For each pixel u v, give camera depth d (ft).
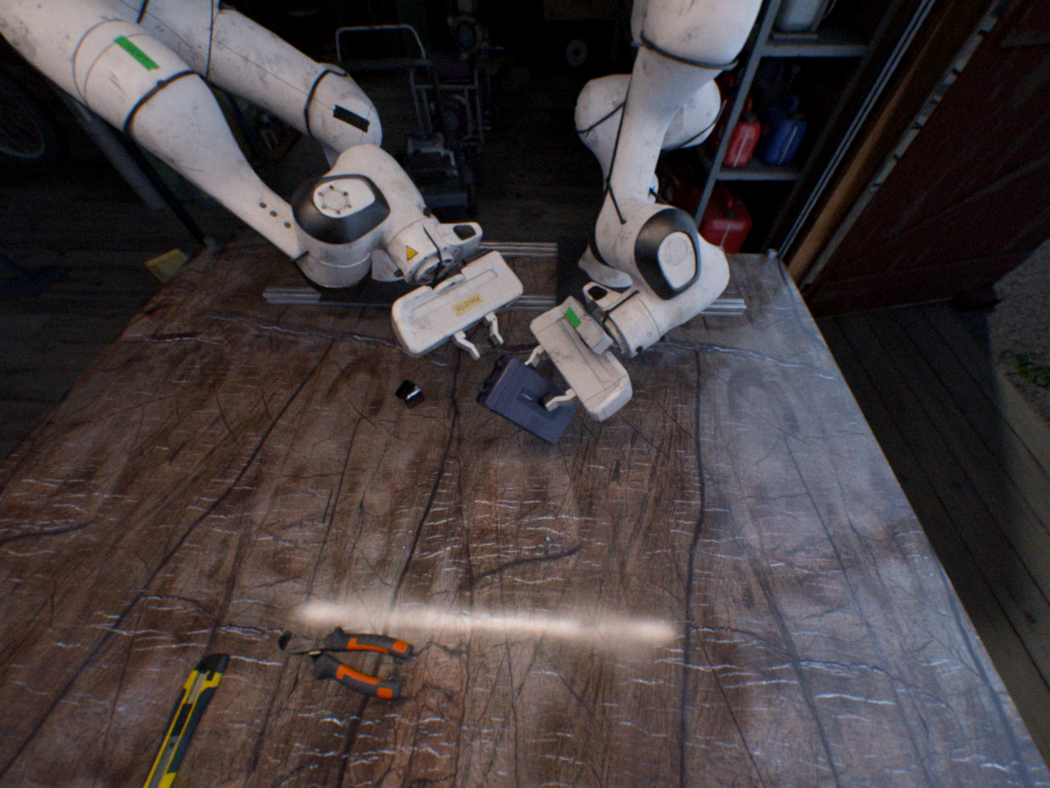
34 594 1.965
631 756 1.594
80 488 2.291
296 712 1.686
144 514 2.197
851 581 1.964
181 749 1.588
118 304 6.968
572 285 3.124
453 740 1.628
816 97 5.605
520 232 8.153
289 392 2.683
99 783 1.563
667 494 2.236
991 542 4.466
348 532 2.129
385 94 12.818
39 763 1.599
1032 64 3.831
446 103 9.455
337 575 2.003
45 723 1.672
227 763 1.594
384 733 1.643
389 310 3.151
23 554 2.077
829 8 4.666
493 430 2.493
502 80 12.588
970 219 5.369
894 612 1.883
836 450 2.388
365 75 13.910
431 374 2.763
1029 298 6.848
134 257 7.773
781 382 2.693
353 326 3.049
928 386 5.752
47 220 8.590
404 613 1.900
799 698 1.698
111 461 2.391
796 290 3.245
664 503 2.206
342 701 1.706
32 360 6.213
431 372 2.773
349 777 1.566
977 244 5.816
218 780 1.565
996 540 4.479
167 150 1.498
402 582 1.981
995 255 6.110
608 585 1.964
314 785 1.554
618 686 1.728
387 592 1.955
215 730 1.654
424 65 4.515
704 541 2.084
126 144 2.985
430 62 4.528
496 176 9.549
